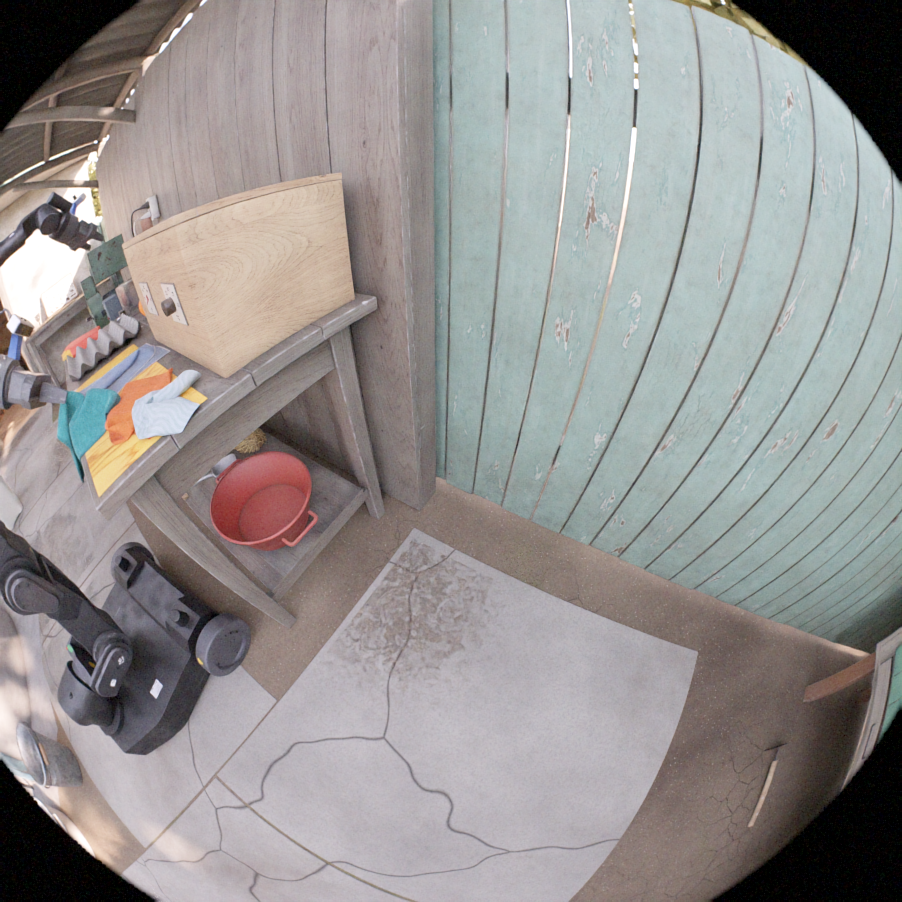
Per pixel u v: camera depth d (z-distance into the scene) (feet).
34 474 3.916
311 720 2.179
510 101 1.159
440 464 3.828
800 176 0.471
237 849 0.904
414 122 1.255
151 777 1.207
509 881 0.911
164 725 1.528
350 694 2.397
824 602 1.593
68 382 1.653
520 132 1.292
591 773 1.722
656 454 2.219
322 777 1.780
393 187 1.476
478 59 0.988
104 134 2.165
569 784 1.681
